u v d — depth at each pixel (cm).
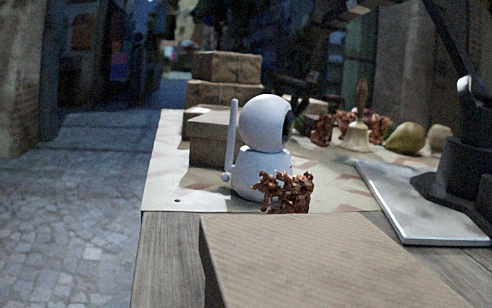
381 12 411.6
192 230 37.0
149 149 399.8
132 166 332.4
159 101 859.0
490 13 342.4
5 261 148.2
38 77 359.9
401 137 82.7
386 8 399.3
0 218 190.7
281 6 759.6
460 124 370.8
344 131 93.2
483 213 39.8
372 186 53.2
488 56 354.9
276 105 43.6
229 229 21.2
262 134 43.4
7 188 239.6
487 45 351.2
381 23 413.8
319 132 83.8
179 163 60.2
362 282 16.3
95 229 202.1
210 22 1168.5
